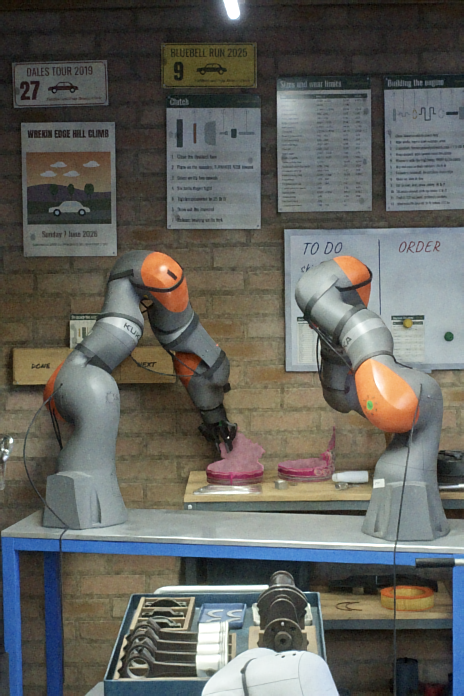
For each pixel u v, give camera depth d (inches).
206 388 214.33
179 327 208.42
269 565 217.65
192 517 202.28
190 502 208.56
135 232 223.19
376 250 222.31
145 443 225.89
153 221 223.09
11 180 222.87
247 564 217.67
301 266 222.69
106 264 223.66
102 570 227.58
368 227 222.56
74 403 196.76
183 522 199.54
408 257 222.31
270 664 85.14
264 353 224.40
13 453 226.27
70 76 221.19
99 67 221.01
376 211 222.37
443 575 226.76
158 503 226.62
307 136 221.35
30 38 221.11
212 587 170.60
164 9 220.42
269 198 222.53
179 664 142.44
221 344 224.38
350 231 222.16
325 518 200.60
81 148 222.05
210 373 212.34
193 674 142.37
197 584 225.36
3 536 196.19
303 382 224.66
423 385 189.38
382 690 227.38
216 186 222.19
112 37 220.90
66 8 210.17
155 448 225.85
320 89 220.75
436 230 221.94
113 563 227.45
